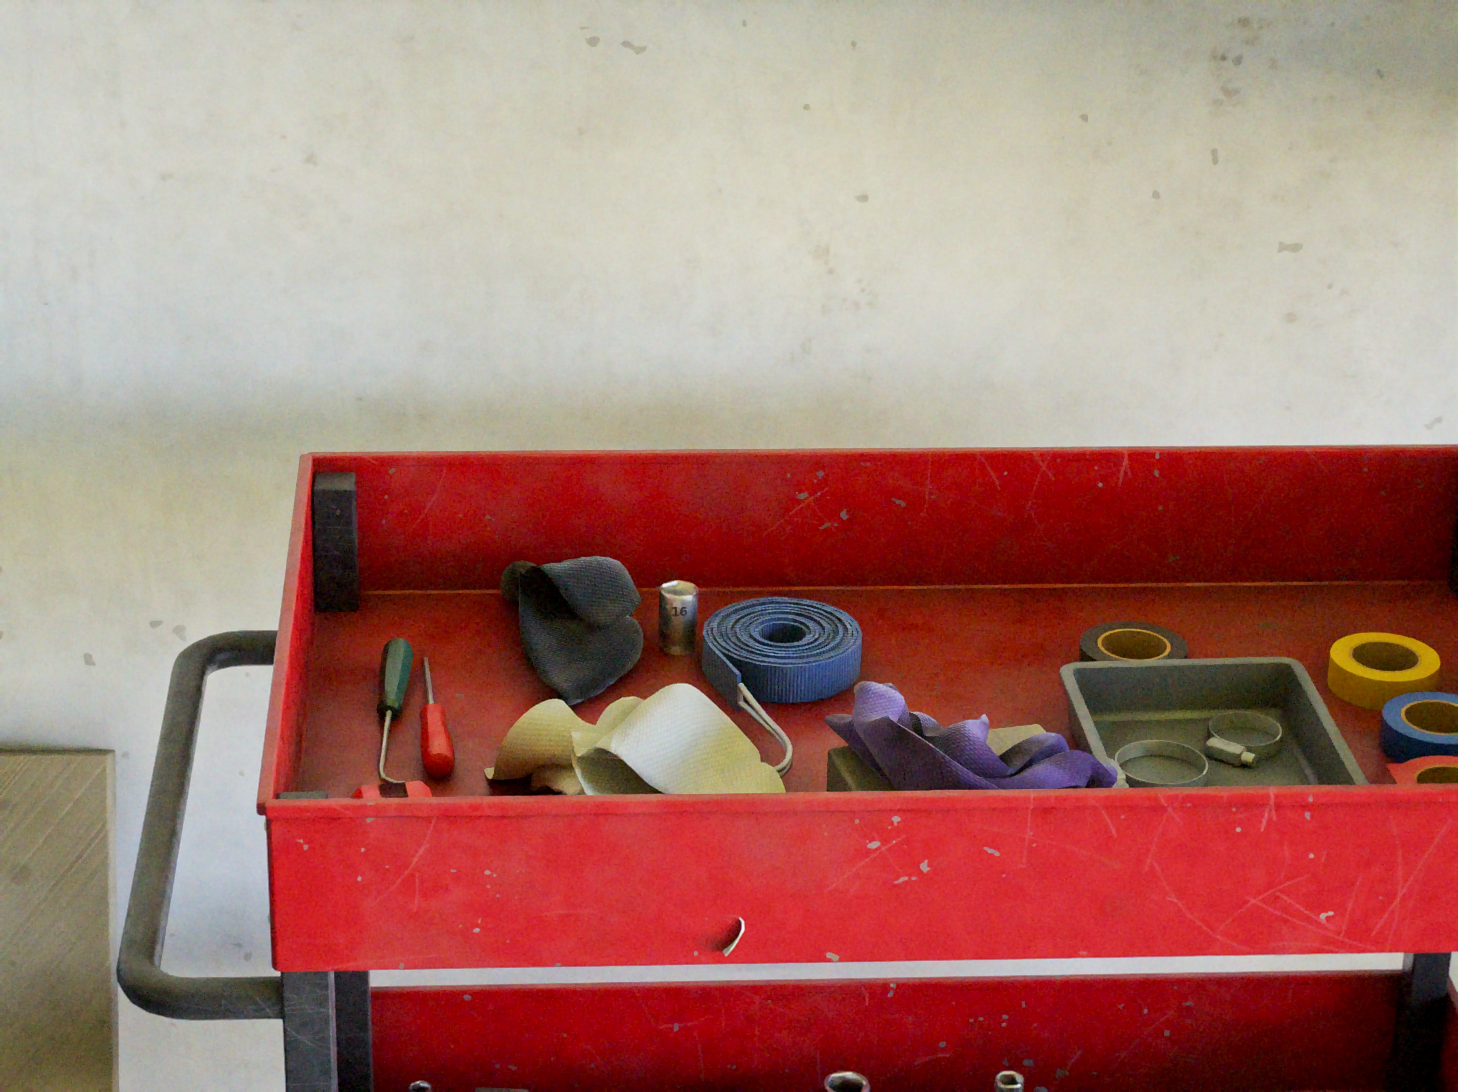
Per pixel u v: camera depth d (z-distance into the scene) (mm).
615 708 1800
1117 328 2179
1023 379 2190
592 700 1923
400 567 2039
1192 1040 2216
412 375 2163
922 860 1663
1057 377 2191
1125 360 2189
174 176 2098
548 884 1656
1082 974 2195
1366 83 2121
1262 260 2166
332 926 1659
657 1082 2204
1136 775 1847
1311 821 1668
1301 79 2117
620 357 2167
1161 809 1660
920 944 1683
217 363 2152
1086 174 2134
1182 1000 2202
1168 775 1848
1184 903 1683
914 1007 2192
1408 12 2103
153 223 2110
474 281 2139
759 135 2110
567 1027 2182
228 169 2099
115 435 2168
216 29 2061
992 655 1984
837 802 1642
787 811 1643
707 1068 2202
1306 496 2056
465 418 2178
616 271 2142
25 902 2221
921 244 2147
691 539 2043
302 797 1652
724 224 2133
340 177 2105
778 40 2086
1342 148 2138
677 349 2167
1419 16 2104
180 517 2194
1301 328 2187
